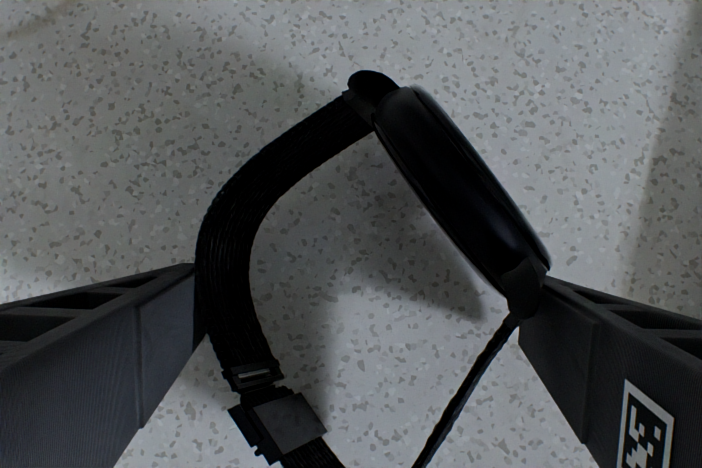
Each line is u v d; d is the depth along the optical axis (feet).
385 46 0.467
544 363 0.347
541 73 0.465
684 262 0.439
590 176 0.450
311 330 0.426
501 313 0.430
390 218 0.442
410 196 0.445
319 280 0.433
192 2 0.472
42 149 0.448
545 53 0.468
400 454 0.412
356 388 0.419
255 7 0.472
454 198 0.290
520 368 0.424
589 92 0.463
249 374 0.386
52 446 0.206
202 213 0.441
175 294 0.334
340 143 0.407
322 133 0.381
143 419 0.288
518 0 0.477
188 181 0.445
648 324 0.296
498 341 0.315
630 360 0.245
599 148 0.455
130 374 0.278
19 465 0.185
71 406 0.219
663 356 0.219
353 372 0.421
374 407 0.417
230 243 0.404
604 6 0.477
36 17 0.468
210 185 0.445
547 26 0.473
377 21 0.471
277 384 0.419
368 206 0.444
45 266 0.432
